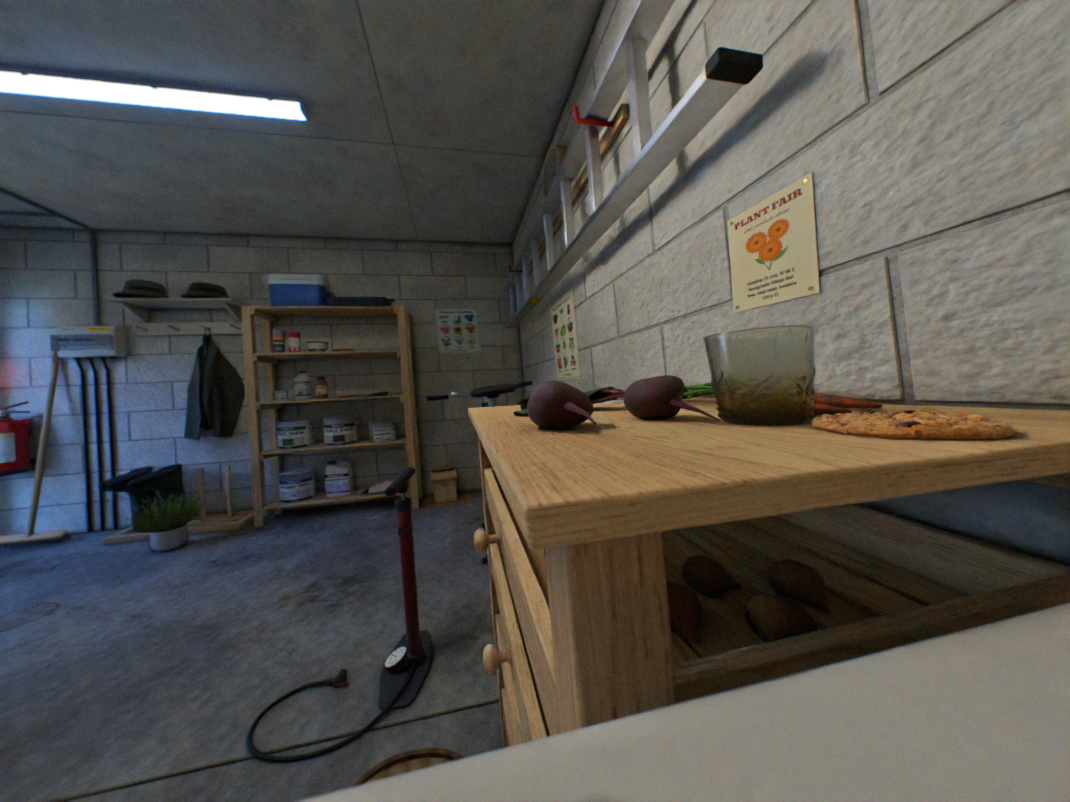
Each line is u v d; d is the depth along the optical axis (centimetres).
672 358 80.0
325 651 99.7
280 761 69.8
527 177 179.3
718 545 42.7
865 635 21.0
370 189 183.2
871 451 17.3
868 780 6.7
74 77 111.4
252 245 227.7
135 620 118.2
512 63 115.7
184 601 128.1
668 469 15.7
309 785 65.6
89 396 206.8
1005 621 11.0
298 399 214.4
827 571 36.0
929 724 7.7
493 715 77.8
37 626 117.5
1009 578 29.1
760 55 48.1
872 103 40.0
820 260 46.6
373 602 121.9
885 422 21.0
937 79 34.5
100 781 68.0
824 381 47.3
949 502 36.0
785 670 19.5
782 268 51.8
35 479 188.7
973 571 31.2
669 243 78.3
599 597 13.1
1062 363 28.7
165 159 153.3
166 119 131.7
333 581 137.0
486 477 62.5
